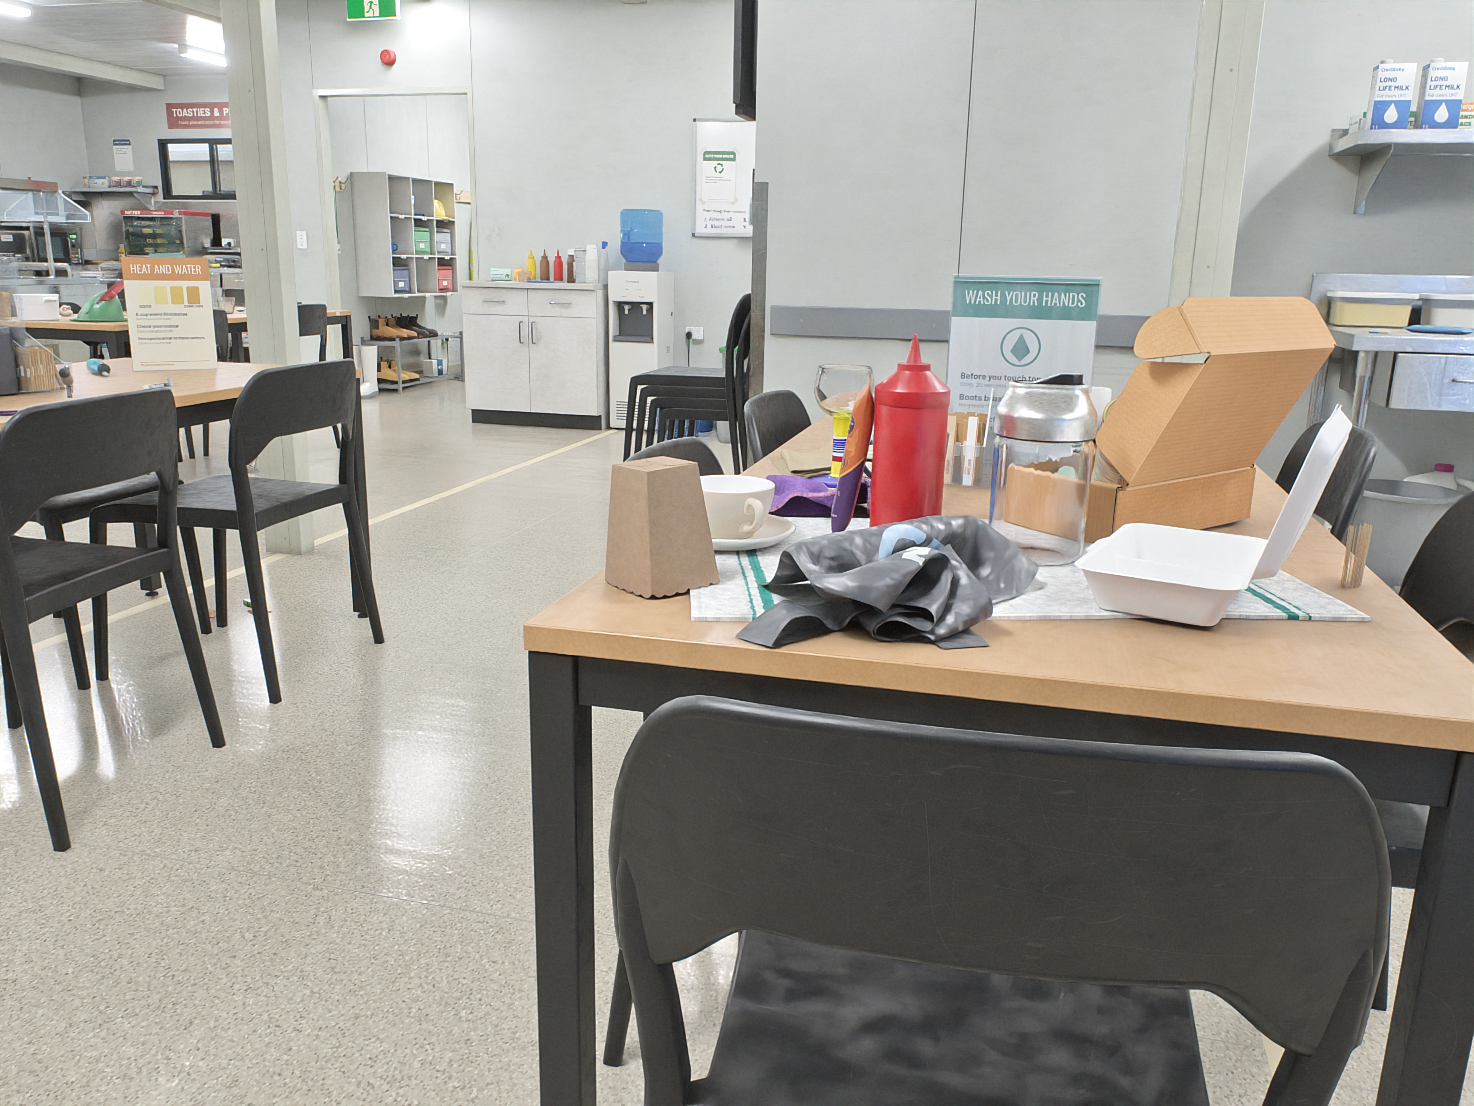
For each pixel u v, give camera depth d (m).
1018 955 0.691
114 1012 1.630
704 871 0.744
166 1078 1.502
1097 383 3.695
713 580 1.135
